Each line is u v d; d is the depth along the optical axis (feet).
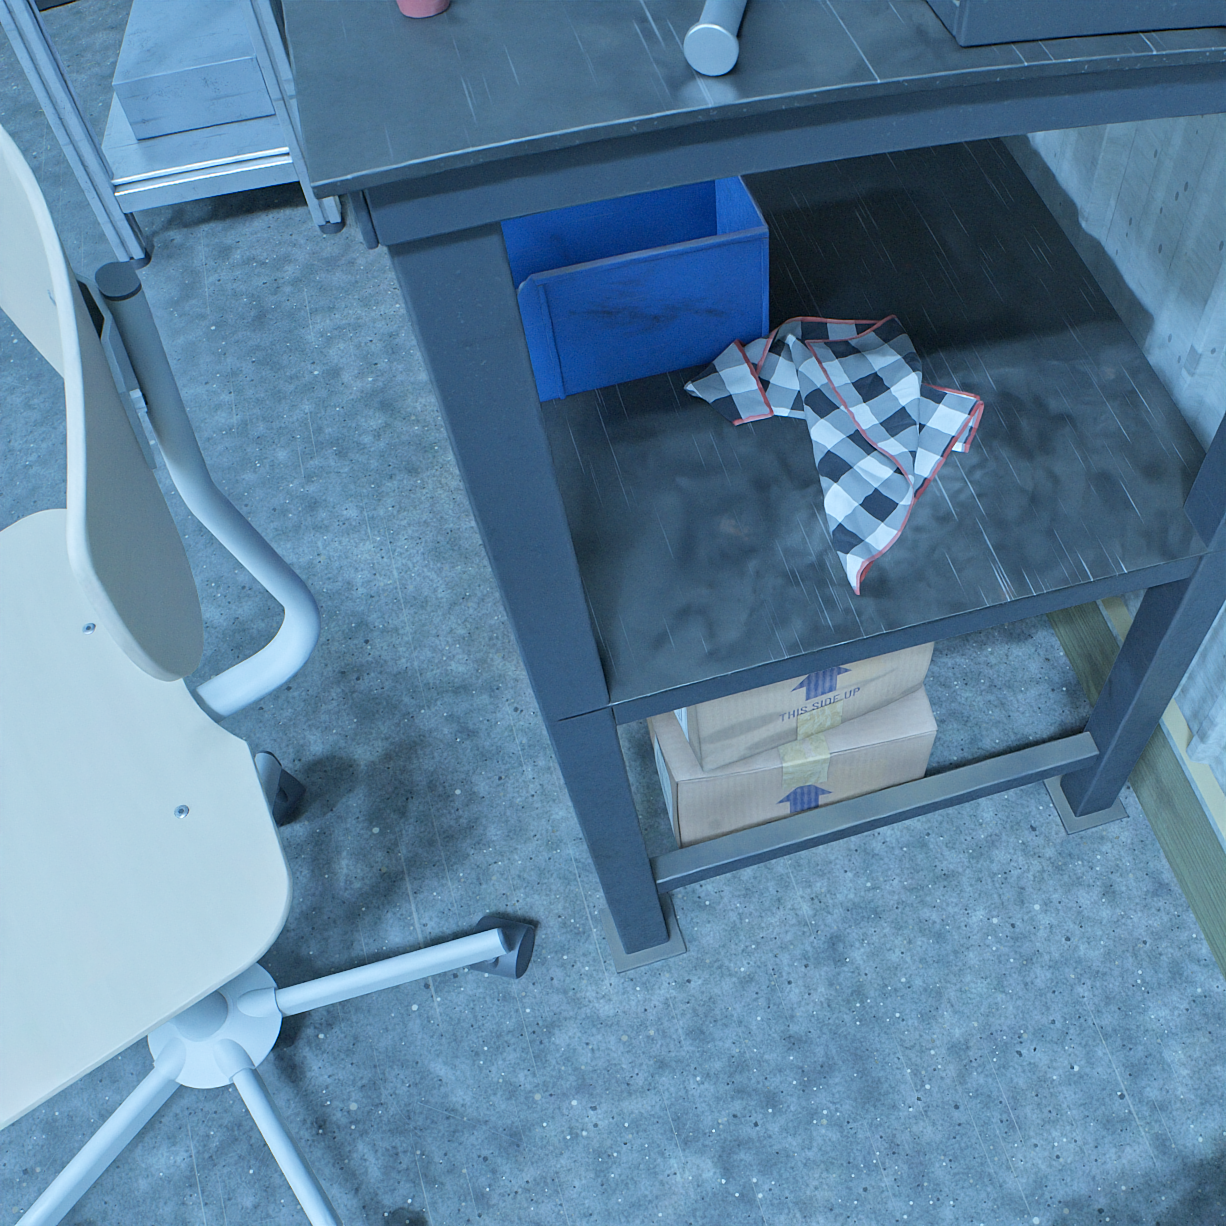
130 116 5.046
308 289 5.458
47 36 4.344
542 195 1.536
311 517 4.917
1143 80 1.676
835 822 3.985
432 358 1.744
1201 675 4.042
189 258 5.512
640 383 3.185
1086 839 4.585
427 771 4.490
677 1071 4.118
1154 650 3.560
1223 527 3.012
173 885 2.382
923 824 4.557
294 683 4.597
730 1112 4.077
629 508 3.013
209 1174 3.849
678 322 3.066
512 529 2.146
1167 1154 4.132
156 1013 2.265
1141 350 3.383
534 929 4.278
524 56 1.486
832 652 2.950
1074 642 4.780
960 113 1.638
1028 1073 4.209
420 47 1.485
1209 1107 4.208
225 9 5.138
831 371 3.195
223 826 2.445
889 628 2.925
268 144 5.188
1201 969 4.412
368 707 4.578
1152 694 3.794
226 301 5.401
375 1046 4.067
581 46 1.501
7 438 5.000
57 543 2.680
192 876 2.392
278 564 2.432
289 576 2.478
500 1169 3.941
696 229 3.324
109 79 6.116
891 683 3.845
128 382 1.826
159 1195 3.806
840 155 1.641
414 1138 3.957
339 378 5.237
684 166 1.573
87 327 1.517
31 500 4.869
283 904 2.364
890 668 3.755
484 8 1.531
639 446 3.096
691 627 2.884
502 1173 3.936
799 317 3.247
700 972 4.263
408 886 4.304
